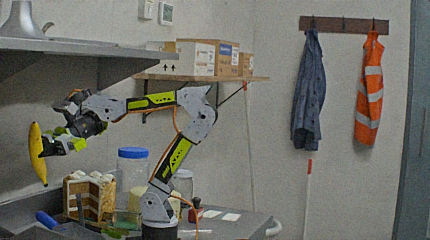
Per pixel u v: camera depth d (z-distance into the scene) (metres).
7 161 1.417
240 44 3.319
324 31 3.378
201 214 1.664
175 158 1.303
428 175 3.228
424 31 3.193
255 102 3.586
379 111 3.163
